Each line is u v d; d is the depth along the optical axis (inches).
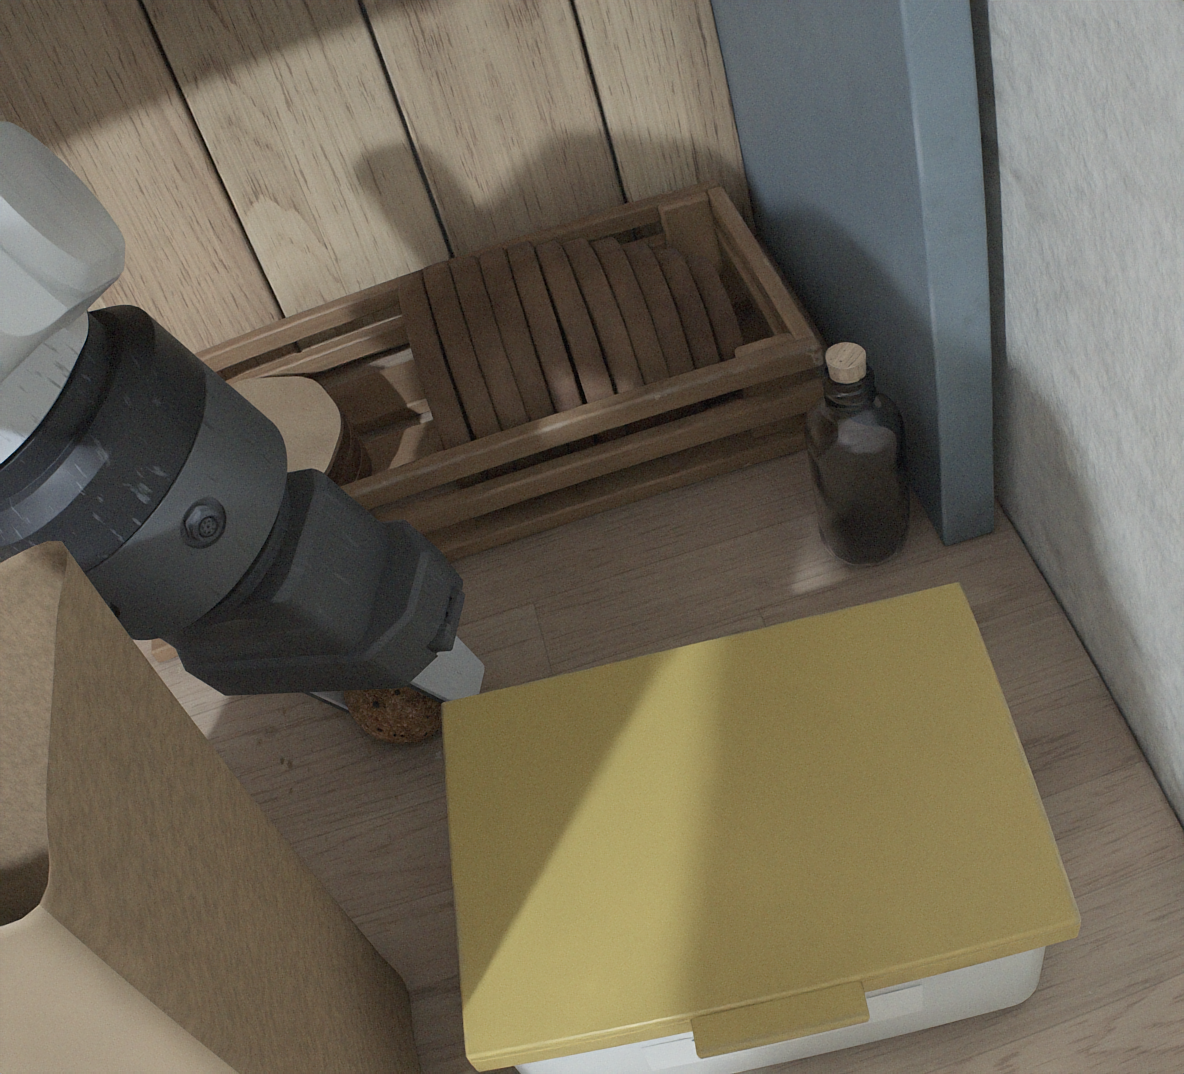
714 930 15.06
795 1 17.71
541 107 24.14
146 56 21.15
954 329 17.73
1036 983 16.07
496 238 26.28
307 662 17.71
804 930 14.80
